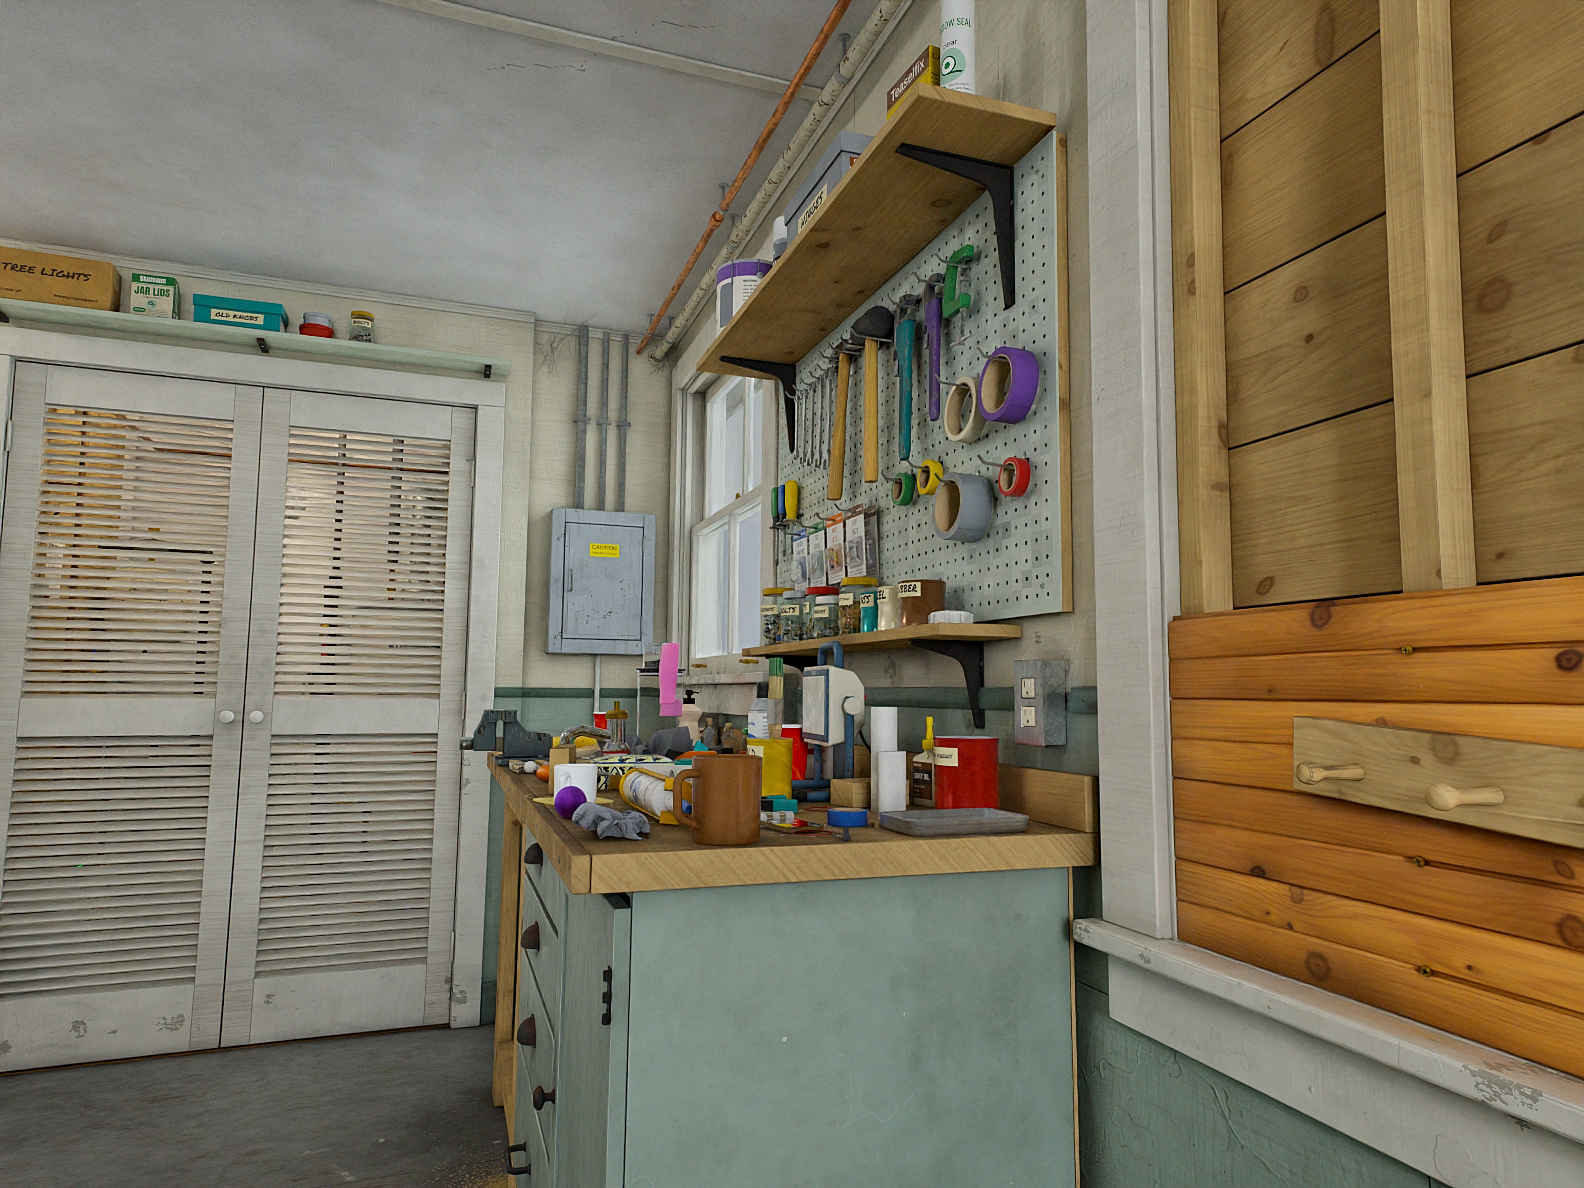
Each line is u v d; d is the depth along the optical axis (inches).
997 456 58.26
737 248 115.54
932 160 56.48
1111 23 50.11
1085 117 53.13
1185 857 43.84
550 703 137.02
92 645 118.11
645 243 115.88
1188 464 45.73
